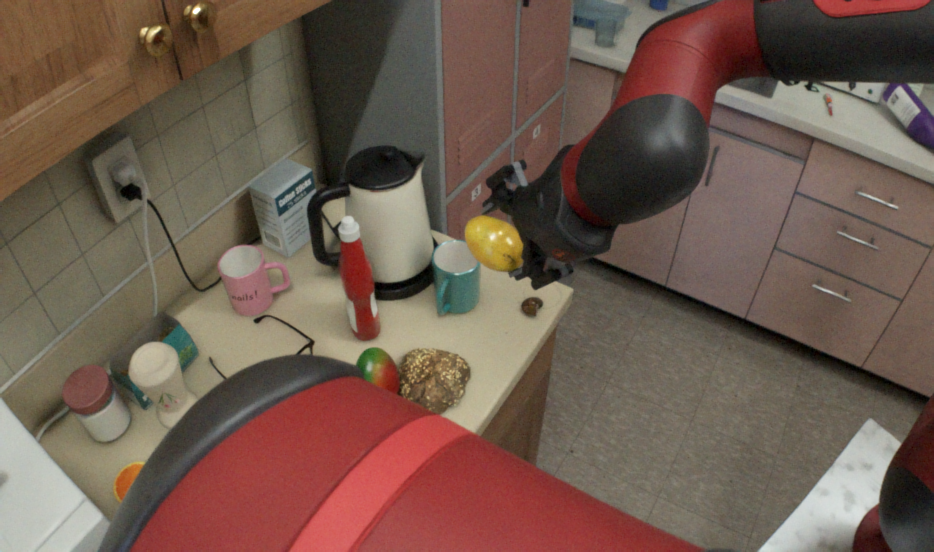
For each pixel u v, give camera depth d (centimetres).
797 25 46.9
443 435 15.8
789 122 164.2
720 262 207.8
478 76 118.7
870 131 159.3
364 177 99.9
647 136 48.3
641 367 214.0
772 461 185.7
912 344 181.3
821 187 171.7
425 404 93.8
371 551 12.4
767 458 186.6
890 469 49.3
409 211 103.6
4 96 46.5
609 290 240.1
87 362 95.8
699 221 203.1
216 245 115.4
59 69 50.7
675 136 48.0
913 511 43.5
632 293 239.0
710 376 210.7
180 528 13.5
